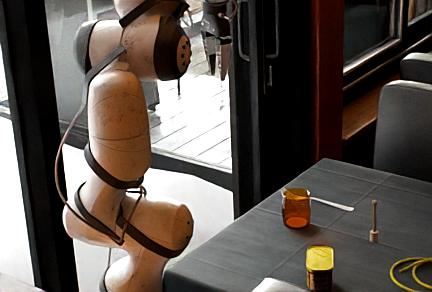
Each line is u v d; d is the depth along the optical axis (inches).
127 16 65.33
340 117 119.69
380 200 95.40
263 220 92.49
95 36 65.52
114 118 63.29
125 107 63.24
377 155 109.76
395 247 86.46
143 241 66.31
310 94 114.40
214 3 82.22
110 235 66.67
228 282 82.08
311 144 117.03
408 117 105.94
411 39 153.76
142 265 67.47
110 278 69.50
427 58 114.93
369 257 85.00
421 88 105.00
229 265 84.76
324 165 103.86
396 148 107.74
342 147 130.91
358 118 127.84
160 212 66.24
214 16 82.59
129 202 67.25
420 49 150.30
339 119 119.58
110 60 64.27
